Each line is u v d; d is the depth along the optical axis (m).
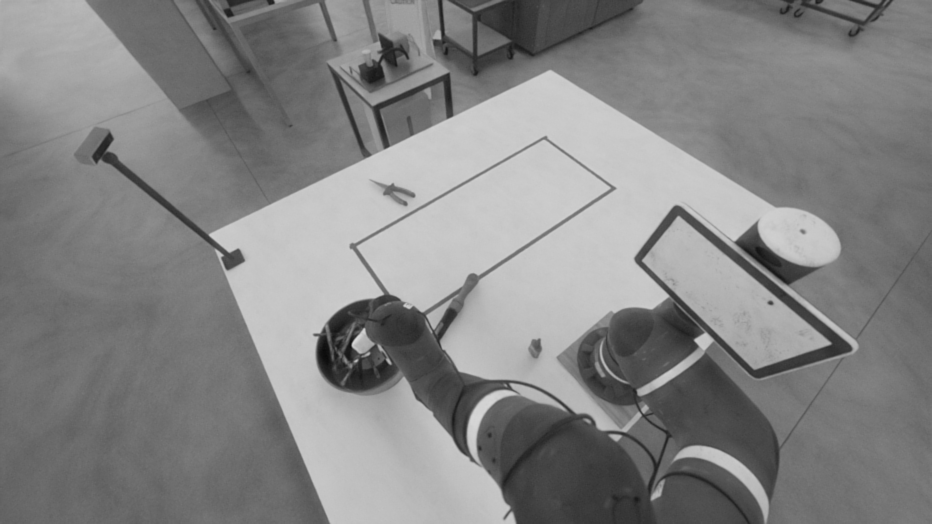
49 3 3.843
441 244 1.128
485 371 0.907
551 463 0.246
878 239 1.968
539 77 1.640
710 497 0.378
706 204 1.202
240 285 1.058
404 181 1.285
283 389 0.890
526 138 1.404
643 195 1.229
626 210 1.193
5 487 1.389
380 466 0.795
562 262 1.084
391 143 1.900
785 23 3.334
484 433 0.335
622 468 0.239
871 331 1.679
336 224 1.180
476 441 0.347
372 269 1.080
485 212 1.198
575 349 0.925
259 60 3.121
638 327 0.581
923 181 2.201
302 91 2.848
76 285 1.889
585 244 1.119
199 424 1.503
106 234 2.076
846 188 2.180
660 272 0.565
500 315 0.991
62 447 1.464
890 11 3.430
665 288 0.572
